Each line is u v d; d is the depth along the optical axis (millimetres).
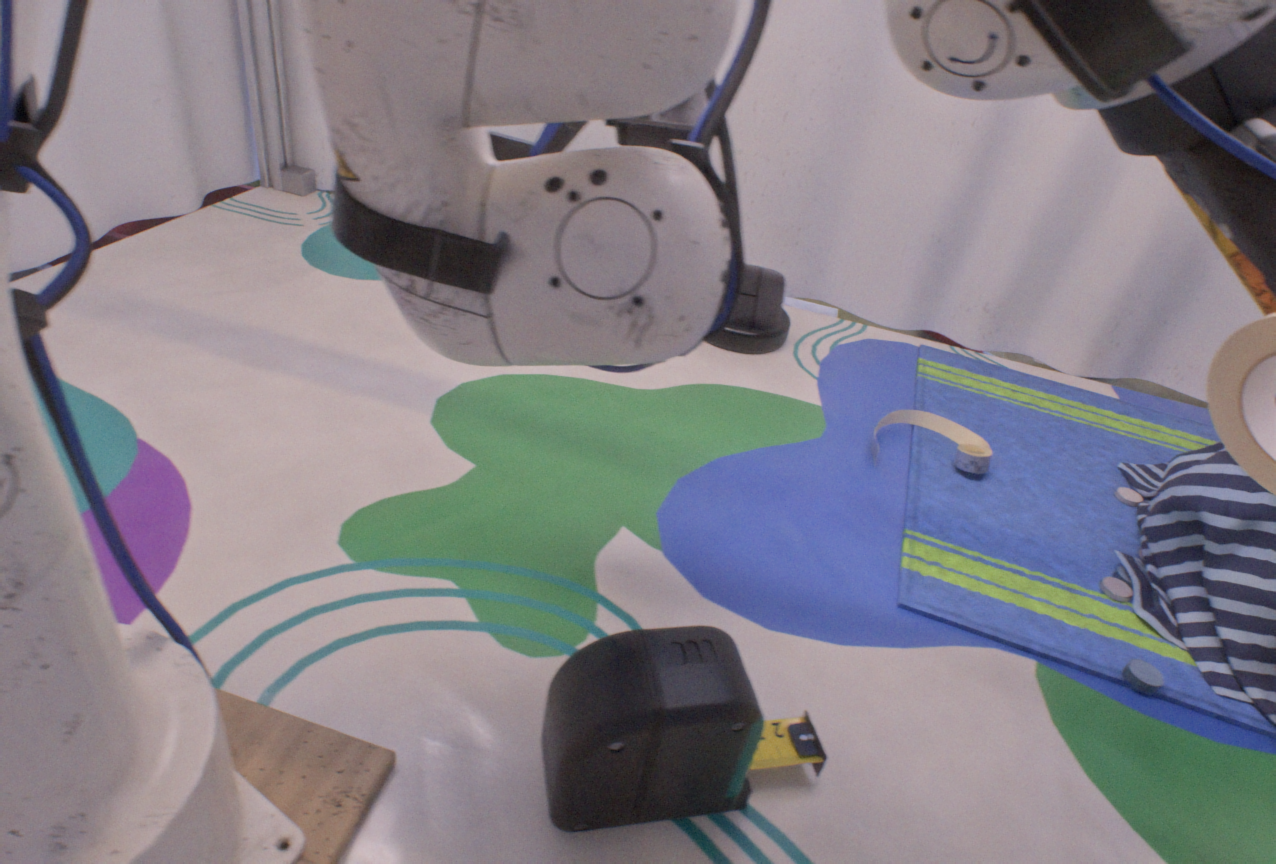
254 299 713
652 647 338
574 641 440
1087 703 456
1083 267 795
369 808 346
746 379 721
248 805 326
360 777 348
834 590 504
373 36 199
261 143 916
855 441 659
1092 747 430
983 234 809
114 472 499
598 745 311
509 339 267
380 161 224
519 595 462
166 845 251
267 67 865
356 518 496
